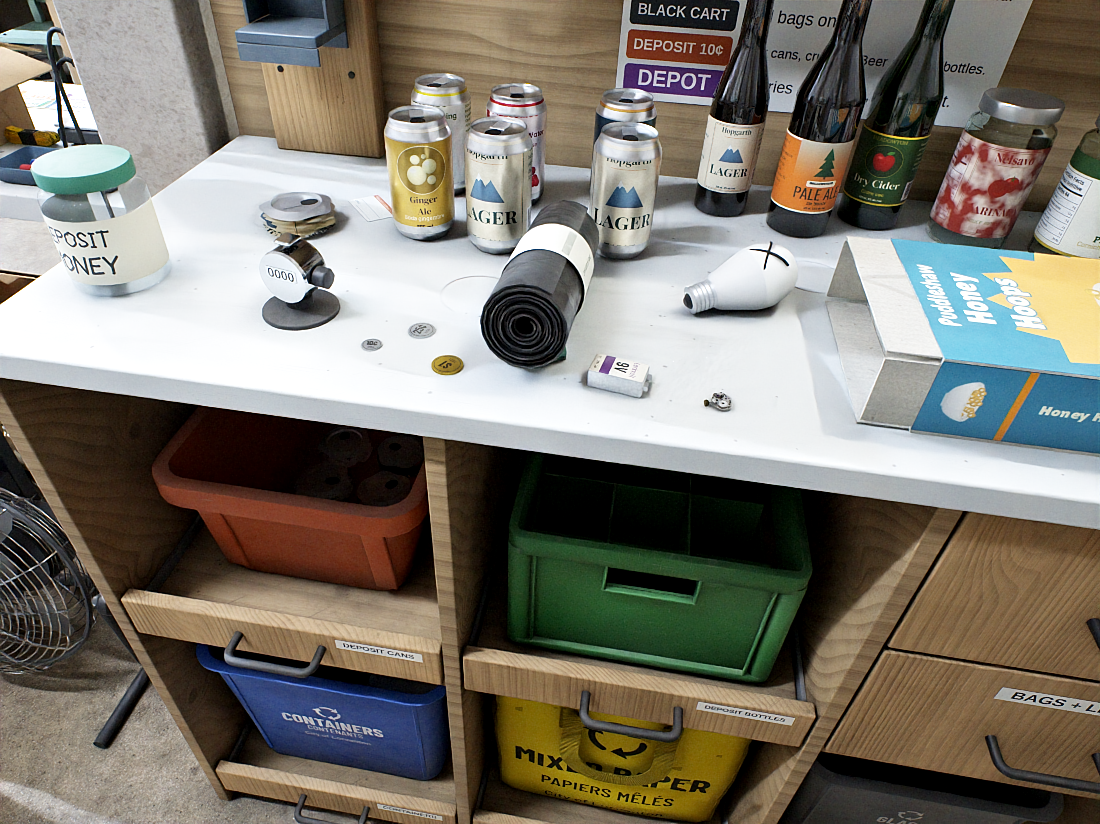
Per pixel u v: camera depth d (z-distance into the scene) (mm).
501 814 1077
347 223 796
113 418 789
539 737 992
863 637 665
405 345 622
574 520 989
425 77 814
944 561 584
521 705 964
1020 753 735
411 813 1090
